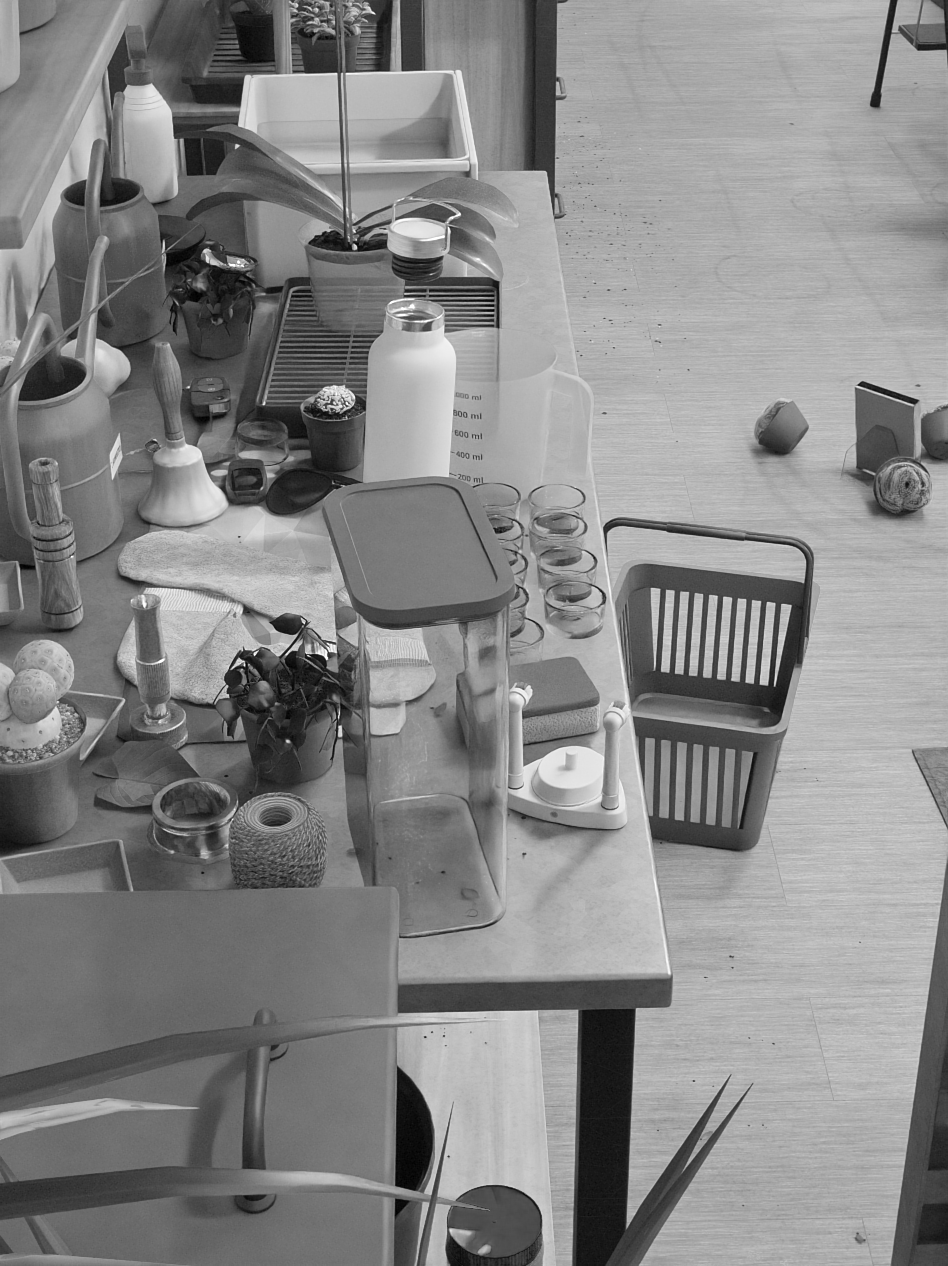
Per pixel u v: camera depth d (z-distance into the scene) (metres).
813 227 5.018
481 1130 2.094
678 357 4.351
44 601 1.690
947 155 5.480
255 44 3.036
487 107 3.860
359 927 1.222
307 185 2.163
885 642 3.360
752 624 3.411
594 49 6.379
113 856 1.421
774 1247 2.270
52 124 1.307
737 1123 2.432
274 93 2.562
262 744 1.453
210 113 2.863
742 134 5.645
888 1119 2.436
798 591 3.087
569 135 5.647
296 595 1.733
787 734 3.133
